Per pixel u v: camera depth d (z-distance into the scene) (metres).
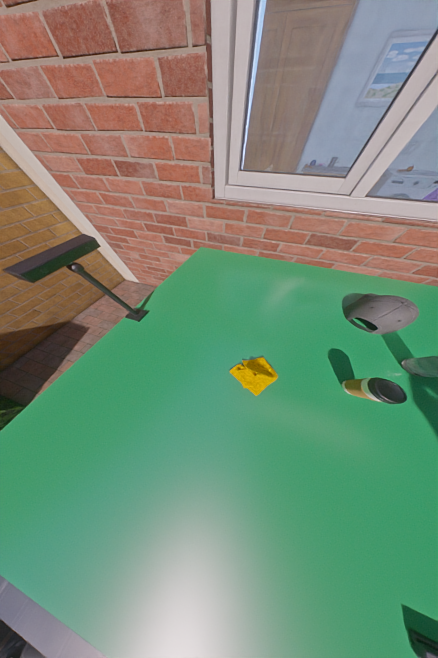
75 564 0.231
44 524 0.254
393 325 0.446
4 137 0.695
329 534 0.251
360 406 0.366
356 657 0.193
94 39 0.399
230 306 0.564
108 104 0.501
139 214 0.864
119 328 0.498
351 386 0.357
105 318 1.390
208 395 0.378
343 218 0.598
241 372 0.398
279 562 0.234
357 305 0.508
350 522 0.258
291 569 0.230
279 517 0.261
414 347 0.466
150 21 0.356
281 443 0.322
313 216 0.622
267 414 0.354
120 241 1.139
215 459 0.305
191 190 0.667
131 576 0.226
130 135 0.557
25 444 0.317
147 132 0.537
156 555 0.237
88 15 0.372
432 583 0.225
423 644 0.192
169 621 0.205
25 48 0.446
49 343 1.227
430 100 0.359
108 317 1.397
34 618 0.207
